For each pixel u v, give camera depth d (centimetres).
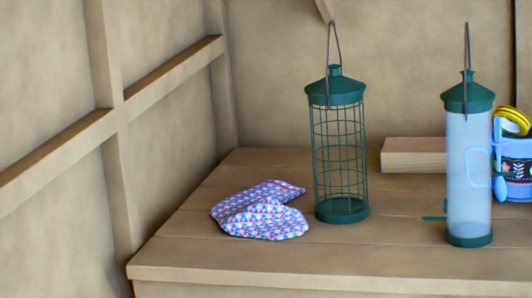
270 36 181.4
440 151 162.8
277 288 133.7
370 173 166.2
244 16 181.5
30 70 117.6
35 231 119.3
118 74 135.6
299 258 135.0
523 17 164.8
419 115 178.7
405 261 131.2
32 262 118.5
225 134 186.8
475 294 124.4
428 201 151.7
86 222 133.3
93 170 135.3
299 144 186.8
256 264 134.1
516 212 144.4
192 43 173.5
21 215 115.9
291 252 137.2
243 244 141.1
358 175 165.7
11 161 113.6
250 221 144.6
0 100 110.9
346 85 140.6
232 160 178.6
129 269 137.1
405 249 135.0
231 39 183.6
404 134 180.6
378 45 176.5
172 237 146.2
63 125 126.4
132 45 147.8
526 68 167.5
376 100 180.0
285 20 179.6
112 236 141.6
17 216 115.0
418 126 179.4
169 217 163.7
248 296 135.3
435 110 177.6
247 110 187.4
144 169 153.1
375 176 164.6
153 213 156.9
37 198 119.8
